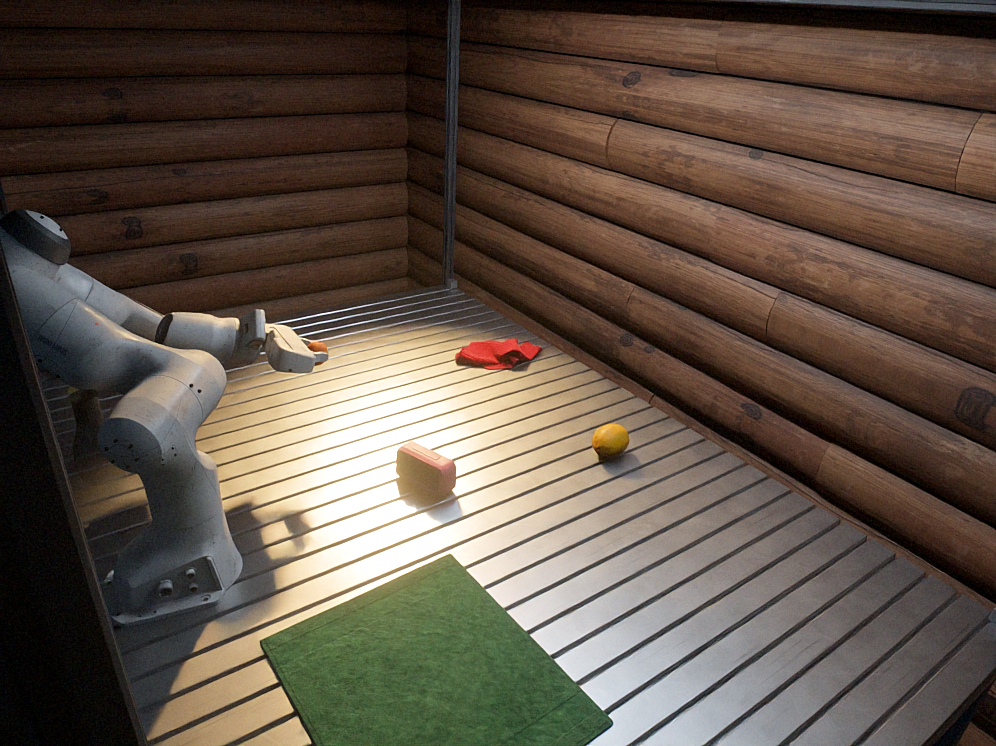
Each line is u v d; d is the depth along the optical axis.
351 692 1.010
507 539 1.325
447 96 2.204
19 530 0.123
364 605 1.157
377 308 2.282
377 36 2.802
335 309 2.258
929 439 1.451
